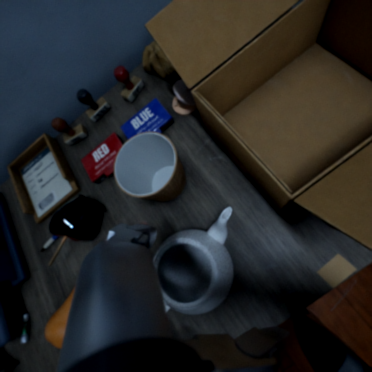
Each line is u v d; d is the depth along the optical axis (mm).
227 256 316
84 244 444
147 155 378
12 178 497
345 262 312
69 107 520
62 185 477
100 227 442
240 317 335
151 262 113
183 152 426
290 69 398
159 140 336
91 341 68
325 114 363
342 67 372
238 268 352
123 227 172
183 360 64
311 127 364
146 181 408
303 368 989
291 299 322
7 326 380
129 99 475
